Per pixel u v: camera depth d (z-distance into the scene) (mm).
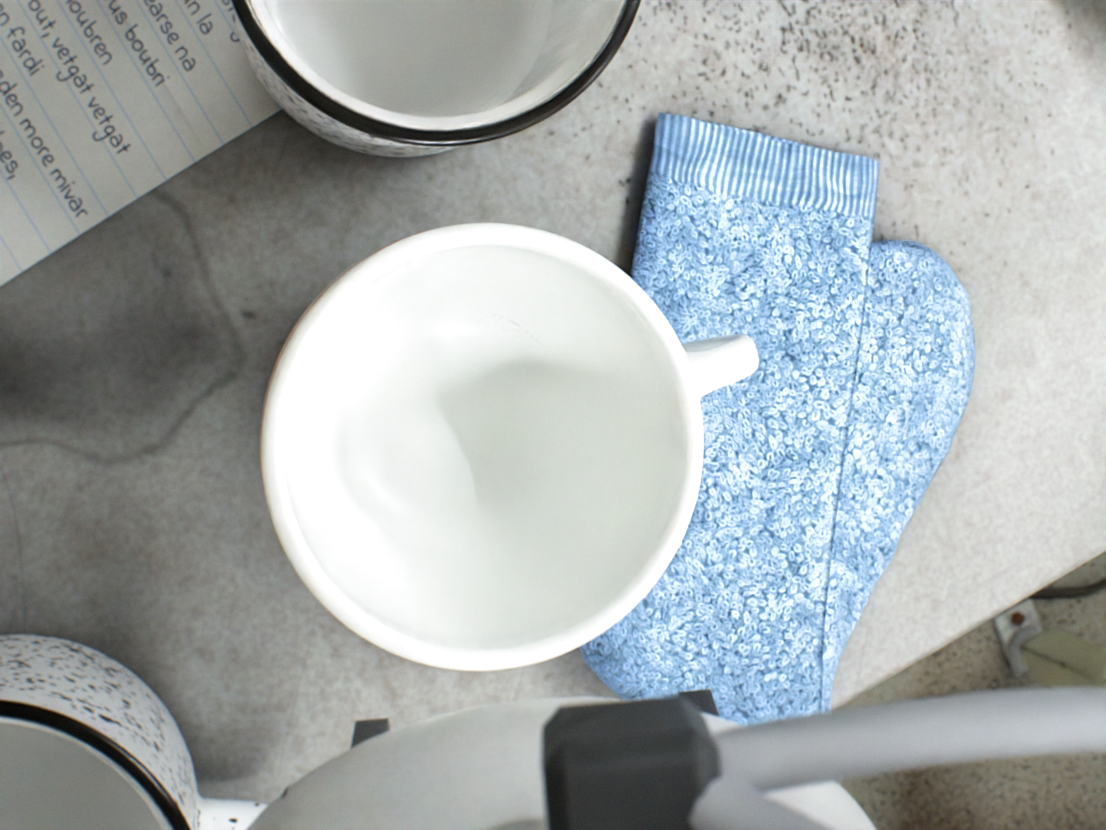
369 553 352
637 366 359
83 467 347
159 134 353
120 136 350
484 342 375
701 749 96
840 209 406
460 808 127
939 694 1384
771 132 412
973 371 427
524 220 387
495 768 134
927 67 429
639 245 391
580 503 373
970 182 434
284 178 365
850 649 421
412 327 367
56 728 274
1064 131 445
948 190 431
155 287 353
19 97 340
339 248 370
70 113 345
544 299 365
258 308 363
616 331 359
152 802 281
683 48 402
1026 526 441
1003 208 438
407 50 369
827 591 393
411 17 370
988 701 105
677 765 96
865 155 422
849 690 421
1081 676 1278
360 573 342
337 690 370
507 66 378
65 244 345
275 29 295
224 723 359
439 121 307
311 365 340
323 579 310
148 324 353
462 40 374
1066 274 446
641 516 355
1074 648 1326
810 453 396
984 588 436
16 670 303
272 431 305
